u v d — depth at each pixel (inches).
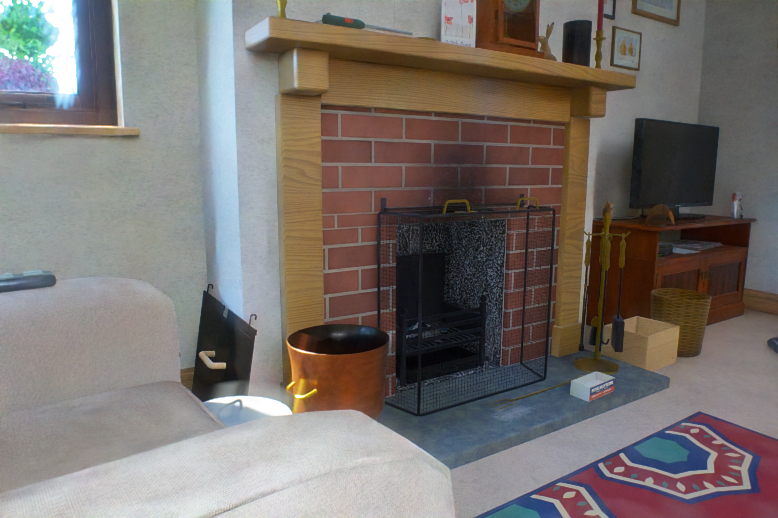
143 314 35.02
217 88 62.27
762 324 113.06
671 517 49.40
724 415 70.82
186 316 73.19
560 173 84.28
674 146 109.15
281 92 58.83
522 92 76.47
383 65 64.11
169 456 13.74
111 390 34.37
